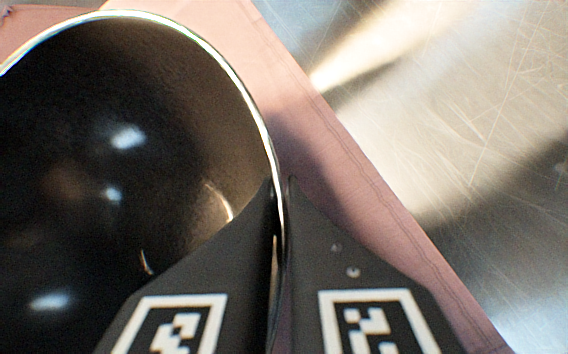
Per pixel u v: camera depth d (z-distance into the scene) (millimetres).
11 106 198
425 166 197
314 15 245
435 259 185
